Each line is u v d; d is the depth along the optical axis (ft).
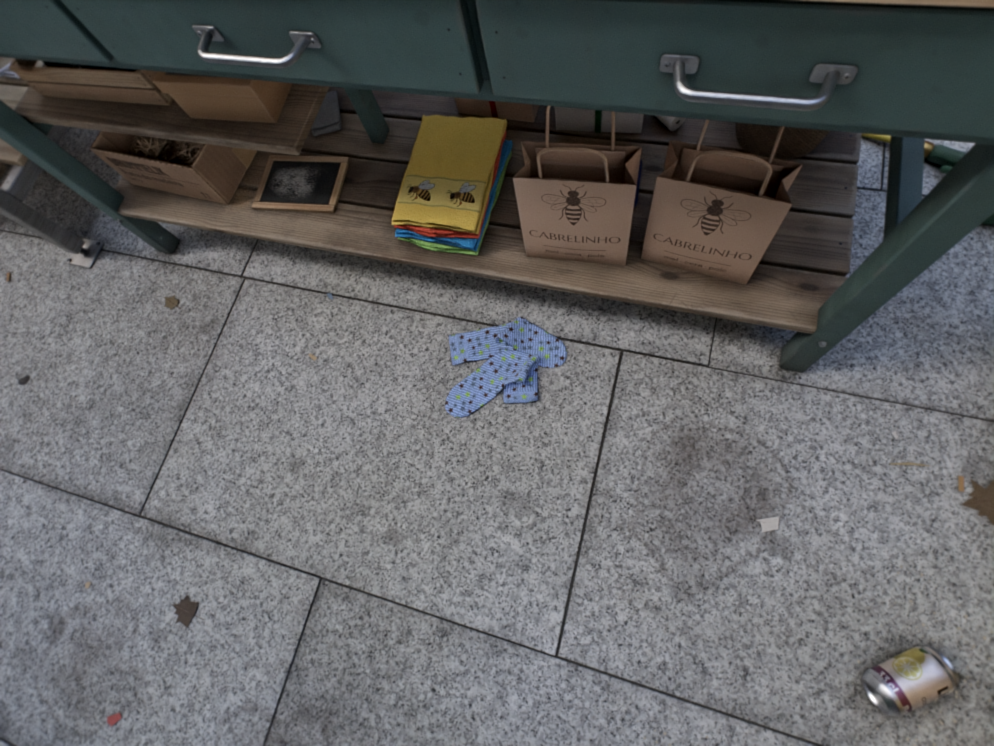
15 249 4.975
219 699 3.377
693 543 3.226
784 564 3.111
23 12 2.109
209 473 3.904
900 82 1.425
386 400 3.864
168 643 3.545
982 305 3.402
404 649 3.299
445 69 1.802
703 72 1.554
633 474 3.413
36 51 2.323
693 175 2.791
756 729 2.879
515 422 3.653
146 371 4.288
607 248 3.062
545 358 3.756
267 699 3.330
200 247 4.614
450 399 3.772
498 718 3.095
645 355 3.670
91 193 3.846
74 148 5.293
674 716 2.959
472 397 3.745
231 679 3.404
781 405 3.402
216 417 4.046
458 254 3.433
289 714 3.285
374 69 1.889
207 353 4.249
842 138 3.255
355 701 3.248
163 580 3.692
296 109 2.997
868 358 3.411
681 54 1.520
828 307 2.791
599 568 3.266
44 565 3.876
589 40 1.556
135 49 2.135
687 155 2.625
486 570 3.370
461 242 3.307
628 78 1.641
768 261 3.081
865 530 3.100
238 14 1.822
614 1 1.429
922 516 3.076
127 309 4.526
